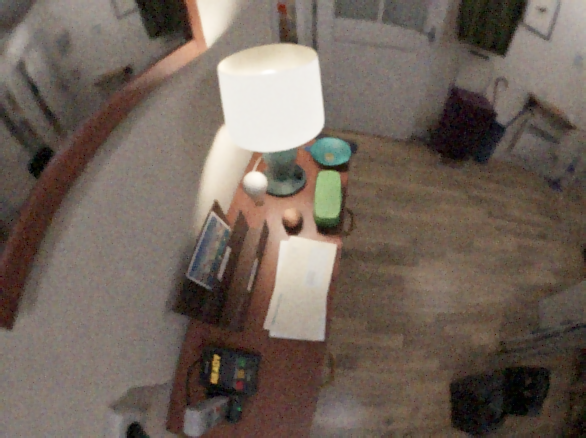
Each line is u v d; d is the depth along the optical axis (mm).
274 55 422
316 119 419
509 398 549
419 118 1830
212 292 395
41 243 131
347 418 863
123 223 267
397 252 1365
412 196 1593
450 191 1615
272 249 532
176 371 397
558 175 1648
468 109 1235
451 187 1637
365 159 1801
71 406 117
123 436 160
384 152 1847
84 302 191
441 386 897
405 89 1509
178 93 330
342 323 1155
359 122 1897
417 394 895
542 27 630
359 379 981
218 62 420
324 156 680
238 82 316
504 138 1655
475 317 1088
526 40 814
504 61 1068
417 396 888
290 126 387
